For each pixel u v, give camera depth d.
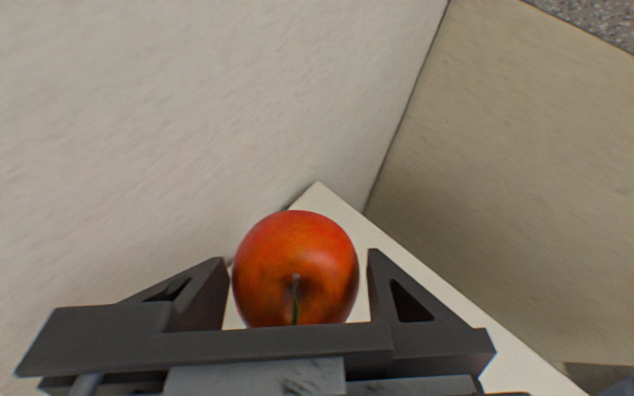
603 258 0.437
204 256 0.274
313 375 0.071
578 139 0.350
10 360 0.169
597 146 0.341
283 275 0.124
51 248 0.144
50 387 0.078
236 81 0.168
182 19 0.123
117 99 0.123
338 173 0.439
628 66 0.278
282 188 0.314
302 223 0.131
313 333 0.076
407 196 0.668
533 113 0.364
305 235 0.126
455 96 0.419
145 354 0.073
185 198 0.199
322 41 0.207
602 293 0.484
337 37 0.218
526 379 0.272
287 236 0.125
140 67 0.123
